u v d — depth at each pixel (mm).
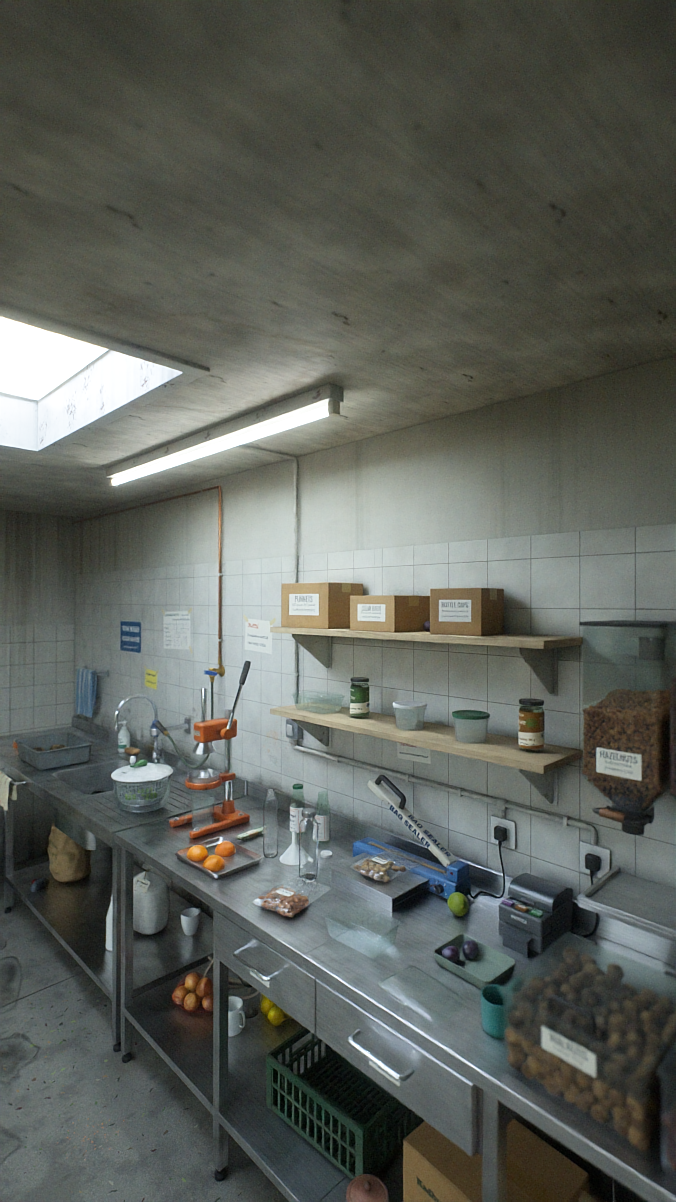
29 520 4206
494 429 1904
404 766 2153
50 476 3007
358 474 2335
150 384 1747
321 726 2406
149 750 3520
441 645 2038
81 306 1276
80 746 3359
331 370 1626
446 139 814
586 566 1683
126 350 1470
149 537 3581
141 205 951
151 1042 2180
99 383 2009
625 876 1582
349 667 2355
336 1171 1671
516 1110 1109
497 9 635
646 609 1568
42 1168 1910
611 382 1643
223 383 1724
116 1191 1836
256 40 671
